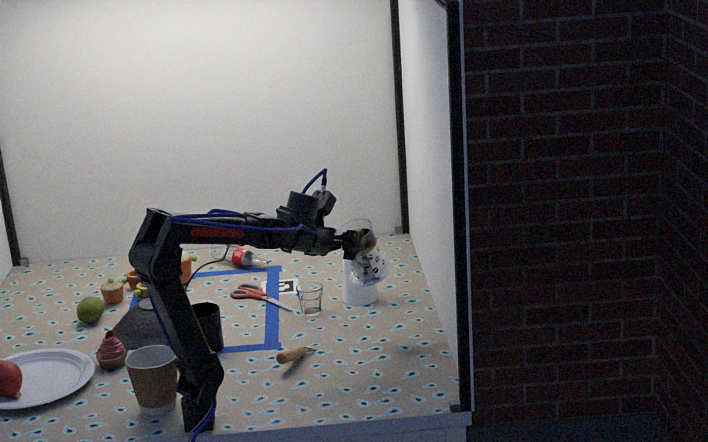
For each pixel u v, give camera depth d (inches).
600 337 127.16
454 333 83.67
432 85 84.43
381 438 78.43
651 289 125.24
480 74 115.83
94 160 110.00
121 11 105.08
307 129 110.31
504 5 113.38
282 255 110.41
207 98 108.55
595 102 117.32
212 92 108.38
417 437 78.59
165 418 79.68
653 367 128.77
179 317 73.95
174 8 105.31
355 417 77.96
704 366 111.48
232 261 107.50
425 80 88.76
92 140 109.27
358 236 82.64
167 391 79.84
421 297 97.81
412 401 79.64
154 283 71.83
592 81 116.50
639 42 115.21
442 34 76.36
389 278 102.62
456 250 73.33
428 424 77.83
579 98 117.11
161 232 71.48
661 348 126.24
